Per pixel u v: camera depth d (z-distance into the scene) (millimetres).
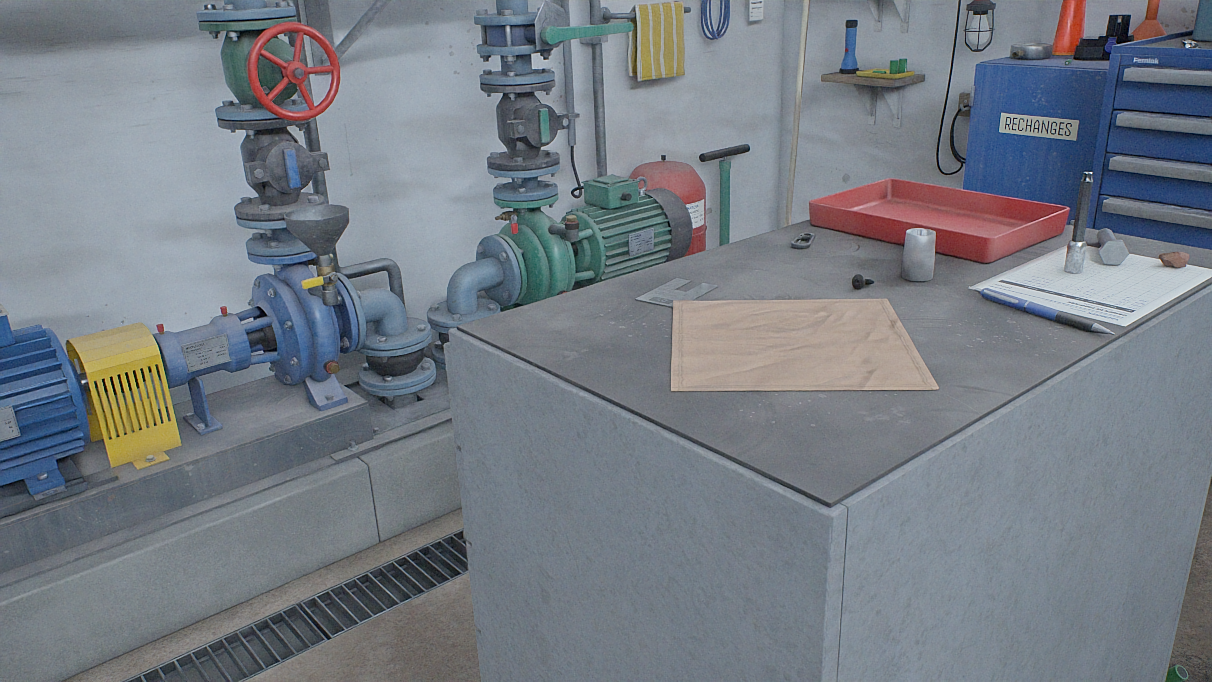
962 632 748
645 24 2895
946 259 1019
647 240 2596
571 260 2435
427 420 2216
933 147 3103
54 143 2059
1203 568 1941
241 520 1899
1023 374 744
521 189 2351
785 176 3606
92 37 2053
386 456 2087
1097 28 2628
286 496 1950
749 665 679
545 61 2812
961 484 678
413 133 2599
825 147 3429
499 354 832
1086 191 930
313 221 1831
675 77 3159
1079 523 851
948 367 761
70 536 1783
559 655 898
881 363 770
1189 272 950
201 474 1914
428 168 2657
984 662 794
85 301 2182
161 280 2276
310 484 1987
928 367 762
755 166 3532
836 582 600
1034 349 788
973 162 2535
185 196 2261
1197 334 920
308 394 2107
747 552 646
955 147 3044
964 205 1177
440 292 2790
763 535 629
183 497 1903
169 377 1918
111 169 2144
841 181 3416
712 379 754
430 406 2303
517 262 2366
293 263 2041
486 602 991
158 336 1926
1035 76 2349
